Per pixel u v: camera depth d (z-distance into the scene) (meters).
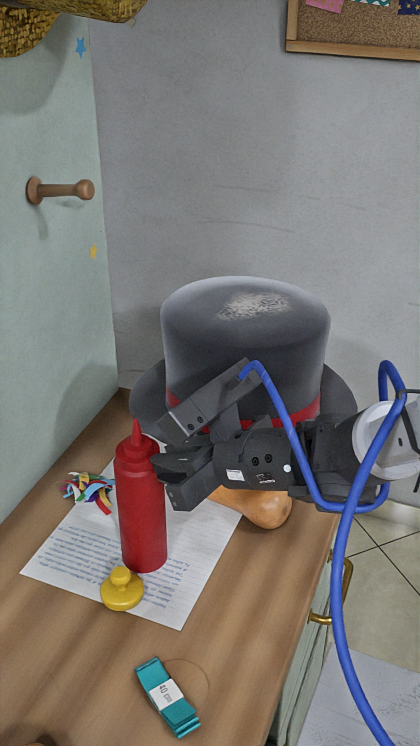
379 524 2.090
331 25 1.481
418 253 1.670
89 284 1.014
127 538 0.828
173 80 1.669
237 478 0.667
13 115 0.780
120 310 2.073
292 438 0.582
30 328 0.895
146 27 1.629
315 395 0.863
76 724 0.700
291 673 0.877
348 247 1.724
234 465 0.664
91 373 1.074
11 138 0.785
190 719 0.697
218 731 0.695
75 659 0.760
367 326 1.814
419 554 1.995
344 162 1.624
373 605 1.850
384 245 1.689
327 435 0.596
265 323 0.815
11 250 0.826
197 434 0.864
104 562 0.871
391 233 1.668
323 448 0.594
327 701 0.681
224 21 1.561
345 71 1.524
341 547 0.432
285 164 1.675
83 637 0.783
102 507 0.943
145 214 1.880
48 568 0.863
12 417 0.897
